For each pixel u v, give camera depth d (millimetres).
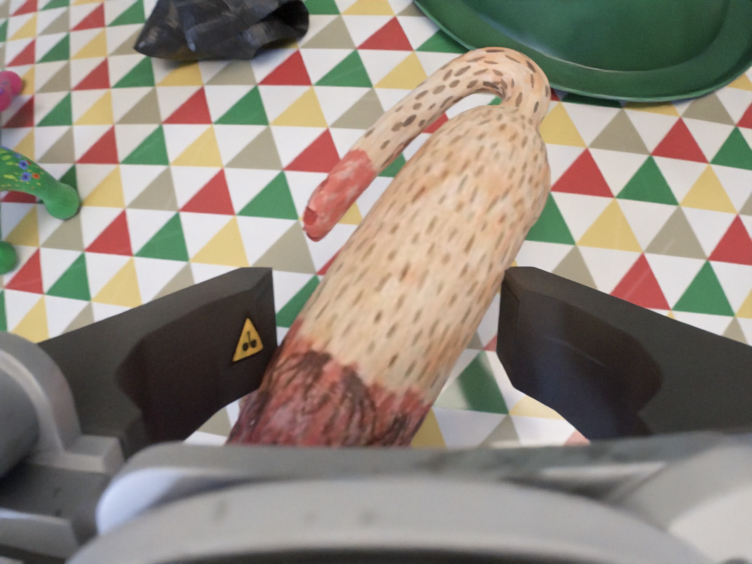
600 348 85
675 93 219
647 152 219
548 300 98
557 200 217
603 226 211
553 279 111
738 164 212
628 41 213
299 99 246
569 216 214
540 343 102
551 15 215
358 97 242
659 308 199
